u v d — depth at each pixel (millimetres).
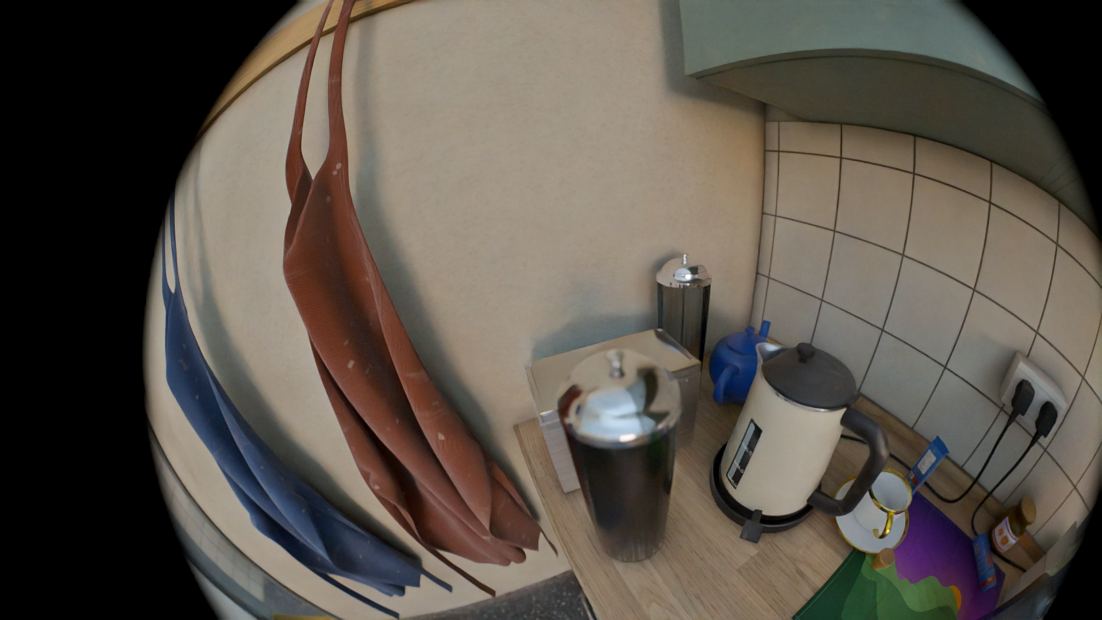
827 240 500
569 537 369
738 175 540
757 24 162
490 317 443
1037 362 146
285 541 243
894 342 432
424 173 291
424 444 368
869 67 126
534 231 415
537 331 497
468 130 291
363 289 269
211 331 126
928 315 353
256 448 191
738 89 314
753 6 147
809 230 529
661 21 296
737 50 205
